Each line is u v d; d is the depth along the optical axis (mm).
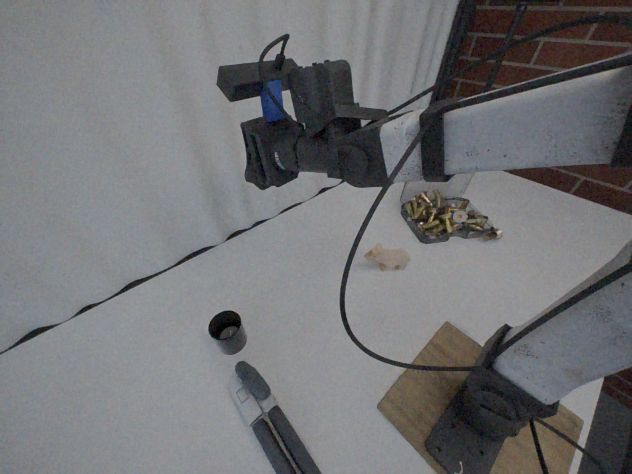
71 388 414
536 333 235
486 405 298
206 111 483
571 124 149
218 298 538
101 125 391
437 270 592
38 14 302
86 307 550
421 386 404
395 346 463
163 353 454
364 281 569
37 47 311
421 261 613
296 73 266
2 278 403
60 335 479
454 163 205
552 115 153
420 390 400
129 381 421
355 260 615
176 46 404
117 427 376
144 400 401
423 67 858
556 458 340
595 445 958
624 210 797
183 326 492
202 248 673
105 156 411
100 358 448
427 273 586
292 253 633
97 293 518
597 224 711
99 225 464
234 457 351
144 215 501
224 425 377
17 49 303
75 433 371
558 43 743
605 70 124
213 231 624
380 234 683
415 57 790
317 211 758
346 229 699
